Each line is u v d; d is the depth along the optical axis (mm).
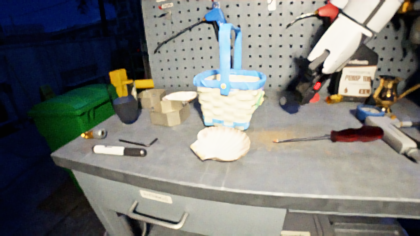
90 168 339
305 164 297
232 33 652
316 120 444
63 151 379
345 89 530
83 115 1003
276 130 416
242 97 370
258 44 646
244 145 337
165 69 774
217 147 365
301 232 597
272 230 299
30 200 1236
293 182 262
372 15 235
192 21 666
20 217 1084
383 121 354
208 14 619
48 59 3439
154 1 664
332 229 646
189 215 334
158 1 659
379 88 452
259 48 651
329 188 241
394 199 206
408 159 269
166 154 358
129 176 311
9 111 2783
